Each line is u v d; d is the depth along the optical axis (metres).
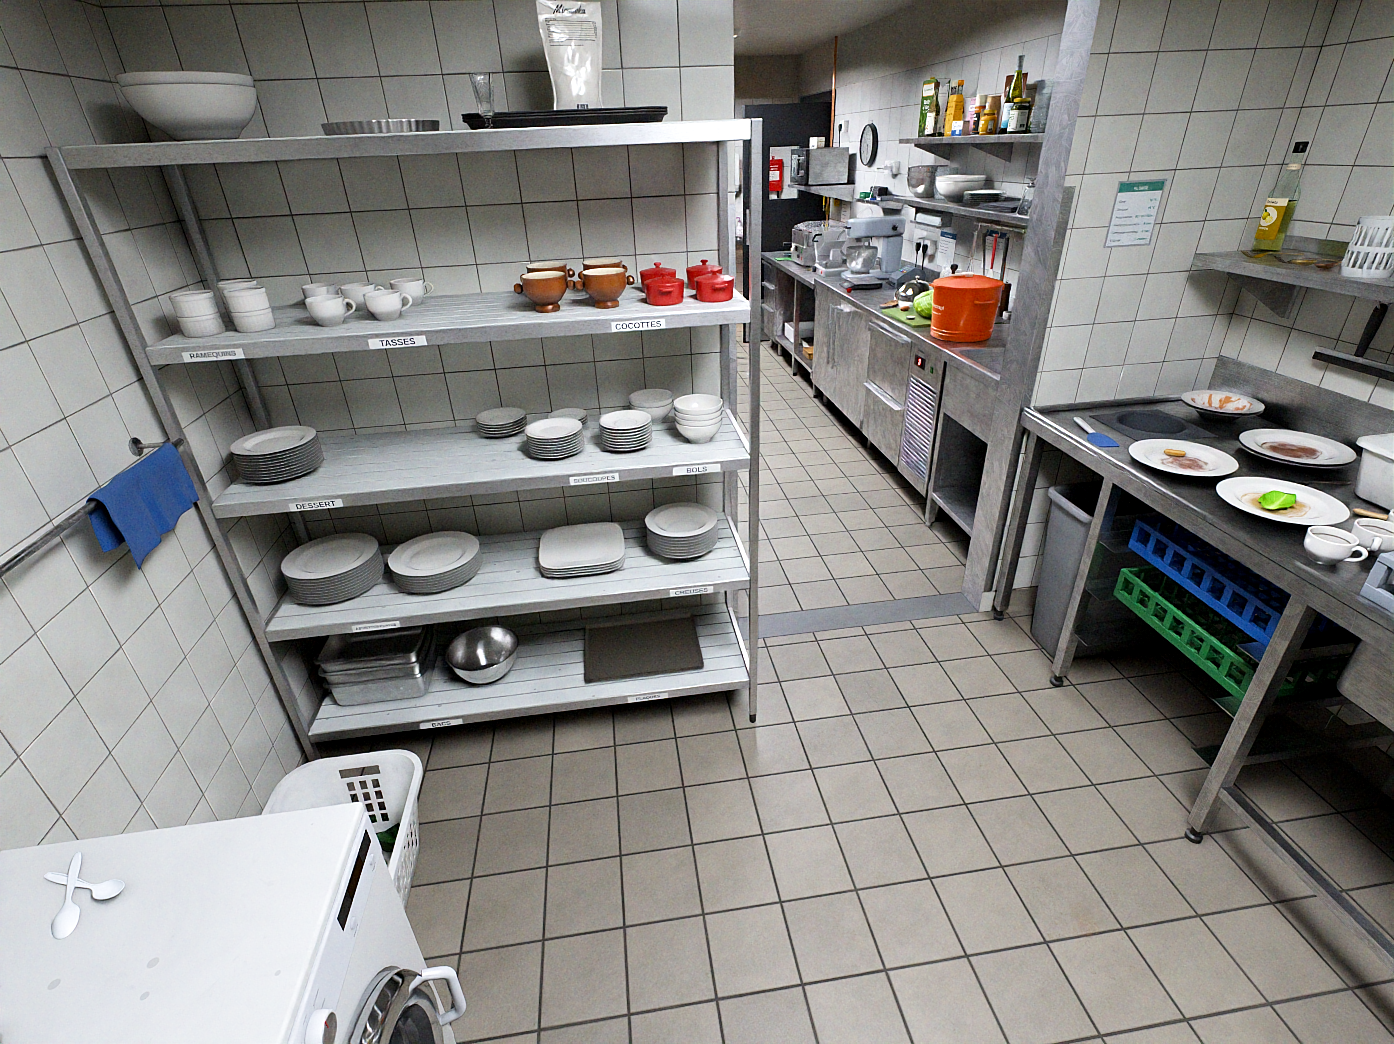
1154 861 1.873
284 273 1.920
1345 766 2.121
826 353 4.613
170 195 1.805
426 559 2.121
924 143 3.845
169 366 1.722
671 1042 1.538
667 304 1.737
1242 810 1.743
